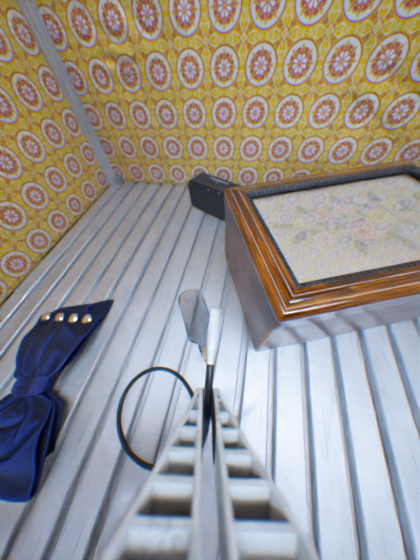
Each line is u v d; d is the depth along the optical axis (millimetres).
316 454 189
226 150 415
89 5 283
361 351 252
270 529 52
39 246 374
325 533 160
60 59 342
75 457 201
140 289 321
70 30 310
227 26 273
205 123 381
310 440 200
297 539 51
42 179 361
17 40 292
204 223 410
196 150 428
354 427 199
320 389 221
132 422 220
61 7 290
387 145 346
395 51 258
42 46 321
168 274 335
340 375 229
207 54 301
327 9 243
